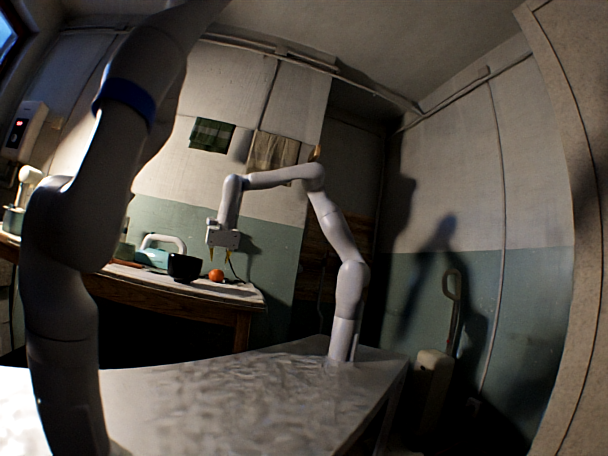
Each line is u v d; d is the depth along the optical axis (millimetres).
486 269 1044
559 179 720
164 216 1056
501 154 1035
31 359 104
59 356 124
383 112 2068
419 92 1689
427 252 1484
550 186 763
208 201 1140
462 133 1327
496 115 1071
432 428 903
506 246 957
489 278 1016
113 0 805
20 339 615
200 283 787
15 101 641
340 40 1336
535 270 788
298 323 1810
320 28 1254
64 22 744
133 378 336
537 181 830
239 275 1164
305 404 428
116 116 168
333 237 856
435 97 1608
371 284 2027
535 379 635
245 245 1188
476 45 1078
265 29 1288
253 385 469
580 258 332
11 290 634
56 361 120
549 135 764
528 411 598
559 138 714
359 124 2171
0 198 622
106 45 926
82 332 153
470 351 1000
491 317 948
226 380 461
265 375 534
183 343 1025
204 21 241
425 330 1337
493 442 669
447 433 918
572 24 287
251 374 522
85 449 112
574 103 344
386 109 2014
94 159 154
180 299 658
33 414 112
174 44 205
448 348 1062
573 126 356
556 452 217
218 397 383
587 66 287
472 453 694
